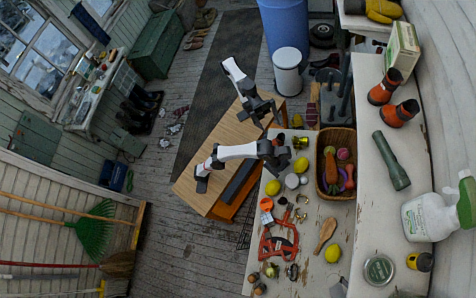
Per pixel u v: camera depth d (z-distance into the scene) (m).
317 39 2.201
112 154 2.376
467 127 0.324
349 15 0.635
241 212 1.853
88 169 2.055
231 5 2.981
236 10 2.892
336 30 1.751
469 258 0.272
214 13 2.942
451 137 0.388
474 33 0.264
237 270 1.686
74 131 1.819
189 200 1.367
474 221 0.219
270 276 0.960
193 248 1.841
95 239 1.460
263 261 1.082
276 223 1.137
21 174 0.935
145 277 1.845
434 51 0.441
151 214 2.063
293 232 1.098
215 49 2.657
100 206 1.516
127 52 2.385
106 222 1.610
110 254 1.639
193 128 2.285
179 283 1.754
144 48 2.355
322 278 0.977
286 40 1.928
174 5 2.748
